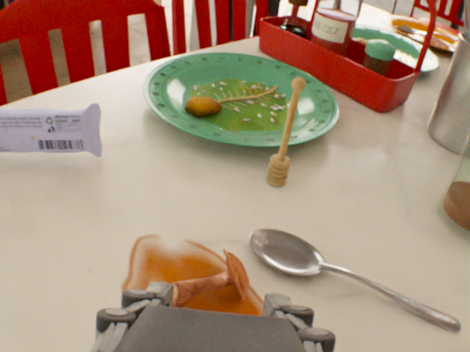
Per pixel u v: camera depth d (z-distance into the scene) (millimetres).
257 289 289
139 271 289
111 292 271
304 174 409
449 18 2172
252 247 310
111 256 297
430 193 408
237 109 486
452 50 811
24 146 362
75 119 353
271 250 319
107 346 108
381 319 276
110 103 479
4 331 230
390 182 415
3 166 362
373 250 333
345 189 397
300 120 479
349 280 304
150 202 350
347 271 294
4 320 237
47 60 655
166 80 505
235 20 1154
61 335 238
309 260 314
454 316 281
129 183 367
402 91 541
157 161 398
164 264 296
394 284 304
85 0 663
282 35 619
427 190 412
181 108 469
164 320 69
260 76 567
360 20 960
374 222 362
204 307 270
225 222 341
